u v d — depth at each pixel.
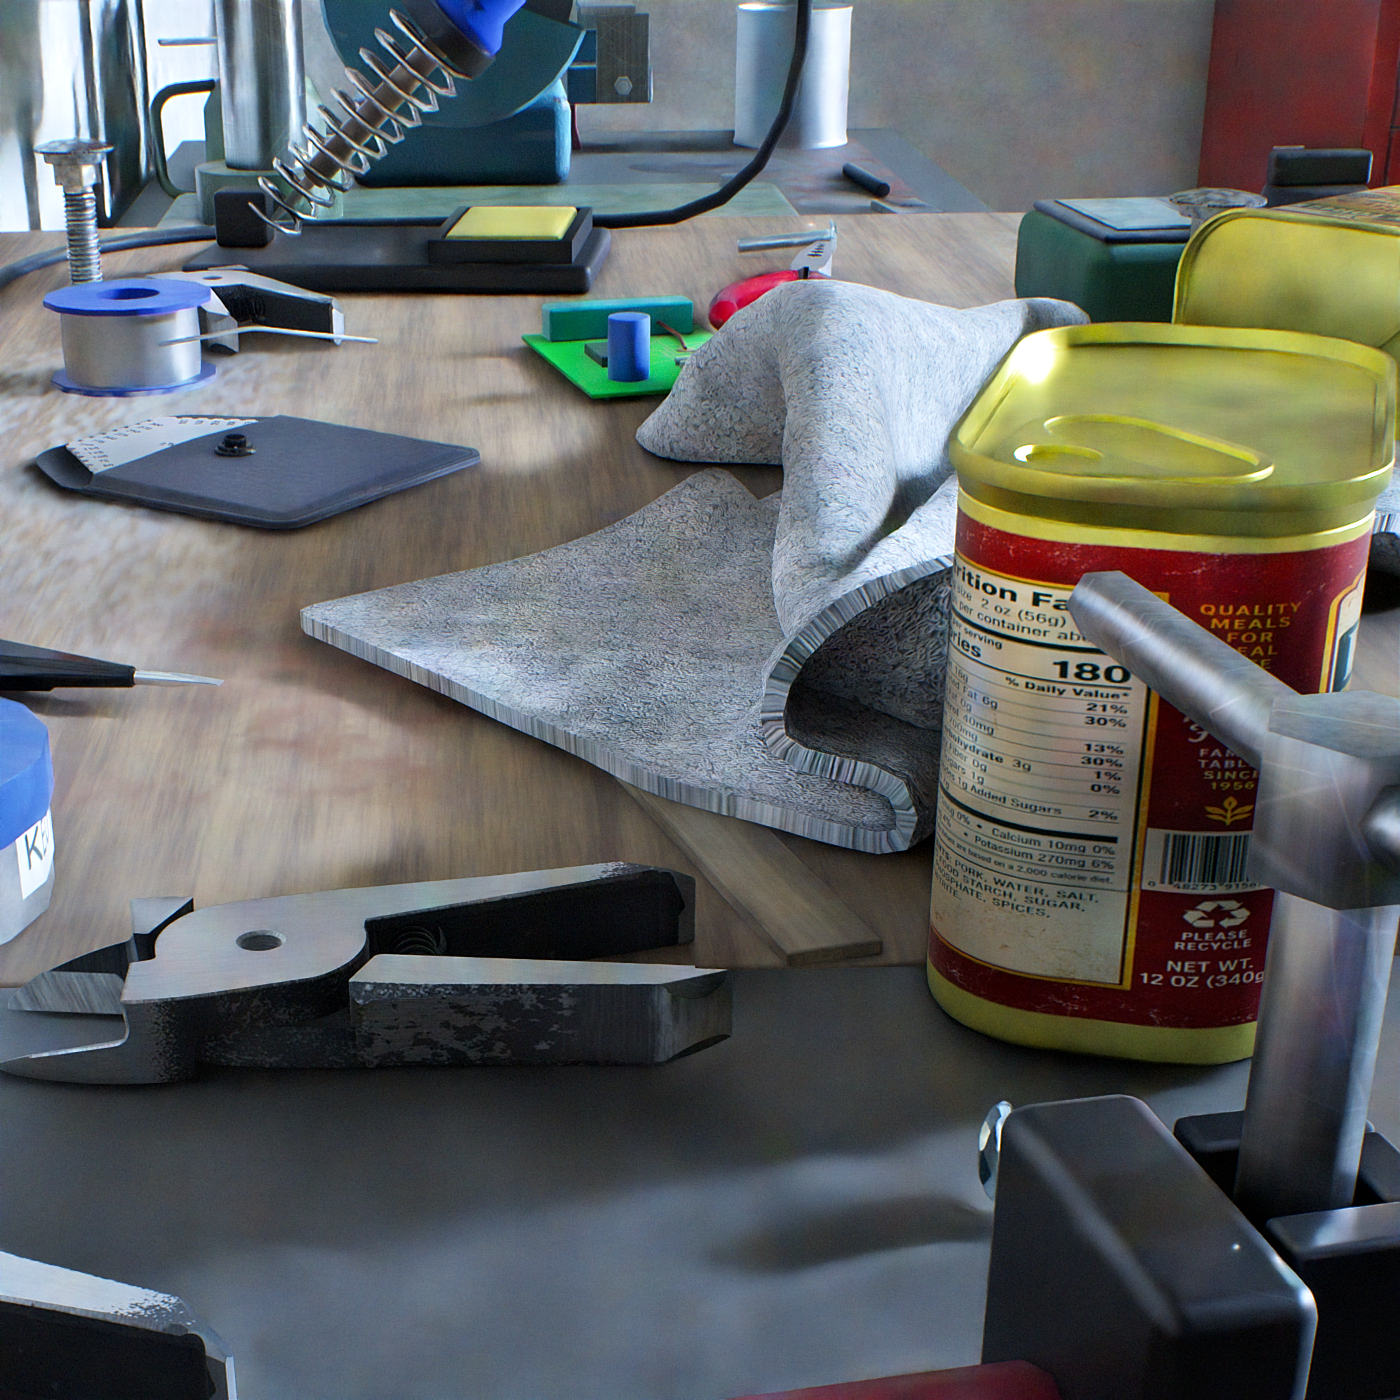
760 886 0.397
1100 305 0.766
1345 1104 0.217
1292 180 0.791
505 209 0.927
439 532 0.597
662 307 0.783
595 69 1.555
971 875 0.341
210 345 0.779
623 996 0.341
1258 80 2.206
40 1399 0.278
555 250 0.869
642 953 0.382
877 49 2.356
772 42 1.776
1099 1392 0.220
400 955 0.350
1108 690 0.319
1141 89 2.379
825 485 0.499
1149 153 2.408
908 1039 0.355
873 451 0.522
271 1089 0.344
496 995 0.341
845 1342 0.287
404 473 0.633
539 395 0.729
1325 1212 0.219
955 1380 0.231
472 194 1.412
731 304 0.789
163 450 0.645
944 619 0.406
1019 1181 0.235
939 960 0.354
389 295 0.875
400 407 0.717
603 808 0.435
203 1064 0.351
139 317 0.729
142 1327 0.267
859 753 0.413
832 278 0.833
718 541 0.557
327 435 0.664
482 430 0.690
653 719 0.455
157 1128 0.334
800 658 0.403
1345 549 0.310
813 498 0.496
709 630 0.507
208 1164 0.325
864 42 2.352
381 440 0.660
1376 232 0.637
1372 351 0.372
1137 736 0.320
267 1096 0.342
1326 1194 0.220
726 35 2.346
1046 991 0.341
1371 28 1.924
